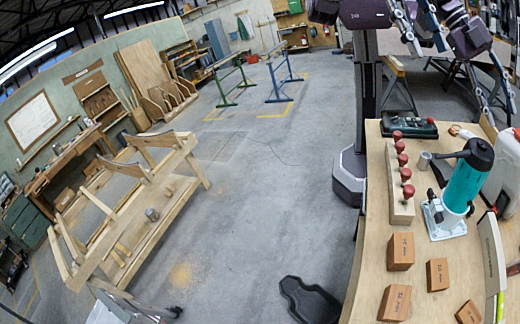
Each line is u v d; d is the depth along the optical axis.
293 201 1.456
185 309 0.953
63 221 1.102
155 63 4.052
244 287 1.019
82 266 0.746
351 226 1.134
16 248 1.383
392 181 0.357
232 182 1.830
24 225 1.488
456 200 0.209
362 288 0.250
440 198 0.254
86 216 2.025
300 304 0.845
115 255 1.185
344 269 0.929
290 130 2.249
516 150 0.129
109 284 0.906
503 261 0.094
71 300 0.990
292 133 2.189
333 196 1.373
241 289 1.012
